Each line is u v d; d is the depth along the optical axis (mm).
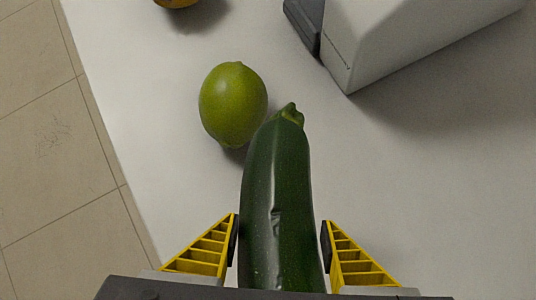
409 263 348
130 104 405
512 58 409
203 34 428
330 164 379
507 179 368
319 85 405
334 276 178
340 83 390
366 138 386
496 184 367
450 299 138
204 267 171
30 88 1289
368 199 367
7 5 1414
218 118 339
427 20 329
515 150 377
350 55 338
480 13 372
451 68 407
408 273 345
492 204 361
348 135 387
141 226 1132
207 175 379
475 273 342
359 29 307
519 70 405
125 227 1132
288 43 421
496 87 399
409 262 348
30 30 1367
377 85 403
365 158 379
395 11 293
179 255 175
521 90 397
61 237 1126
